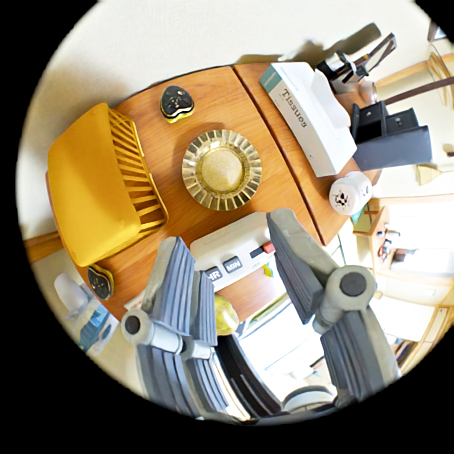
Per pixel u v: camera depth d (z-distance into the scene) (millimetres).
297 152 268
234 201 196
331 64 255
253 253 141
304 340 1055
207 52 175
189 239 180
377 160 302
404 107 834
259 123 239
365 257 1769
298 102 216
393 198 1383
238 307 196
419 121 749
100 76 77
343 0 78
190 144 177
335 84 351
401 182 1221
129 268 135
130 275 134
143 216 156
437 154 676
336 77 322
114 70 90
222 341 522
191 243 172
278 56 270
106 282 96
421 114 692
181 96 161
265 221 160
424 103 600
